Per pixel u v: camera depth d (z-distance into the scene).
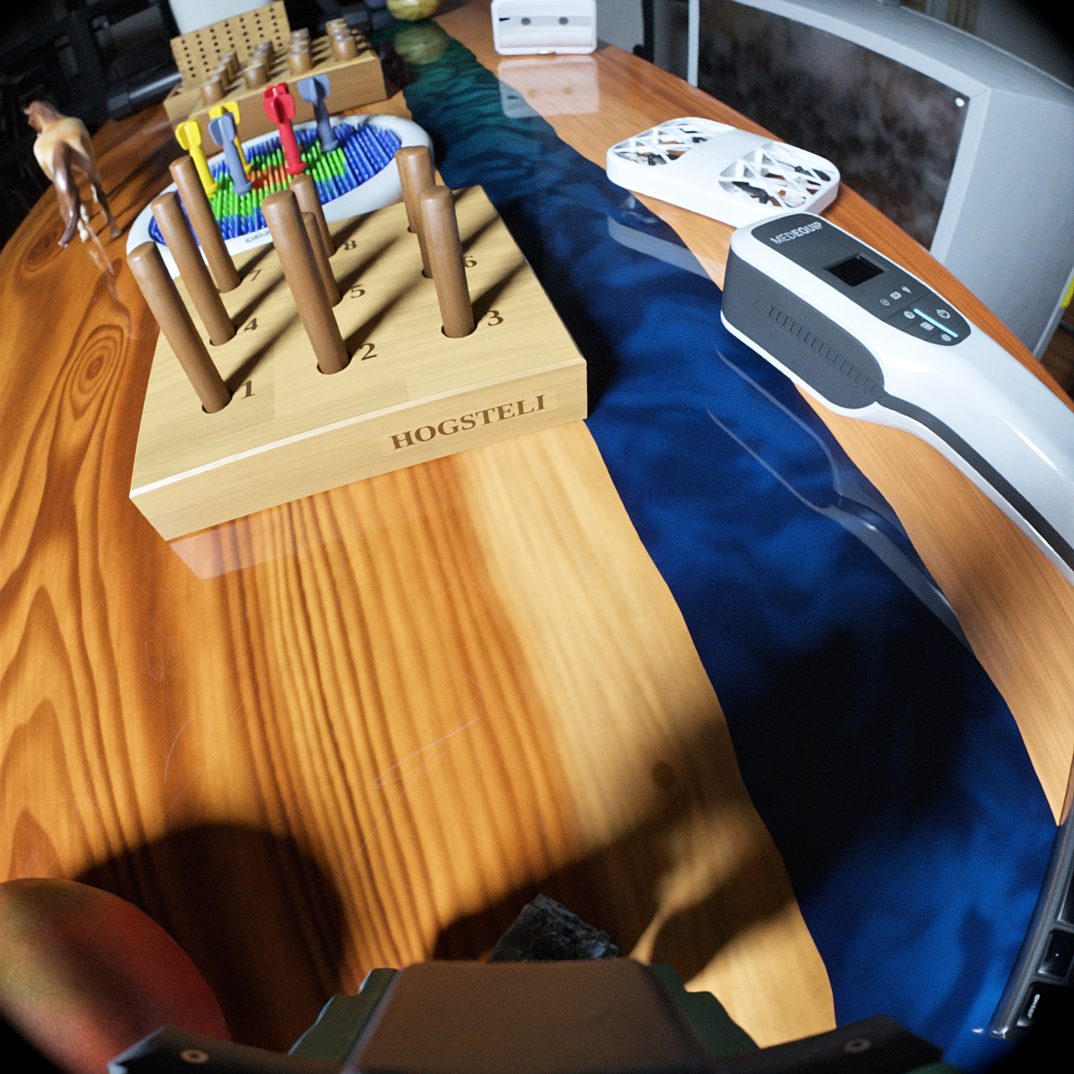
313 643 0.216
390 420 0.234
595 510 0.239
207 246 0.269
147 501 0.225
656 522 0.234
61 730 0.198
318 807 0.182
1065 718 0.168
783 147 0.353
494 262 0.280
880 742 0.178
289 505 0.252
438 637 0.215
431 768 0.189
